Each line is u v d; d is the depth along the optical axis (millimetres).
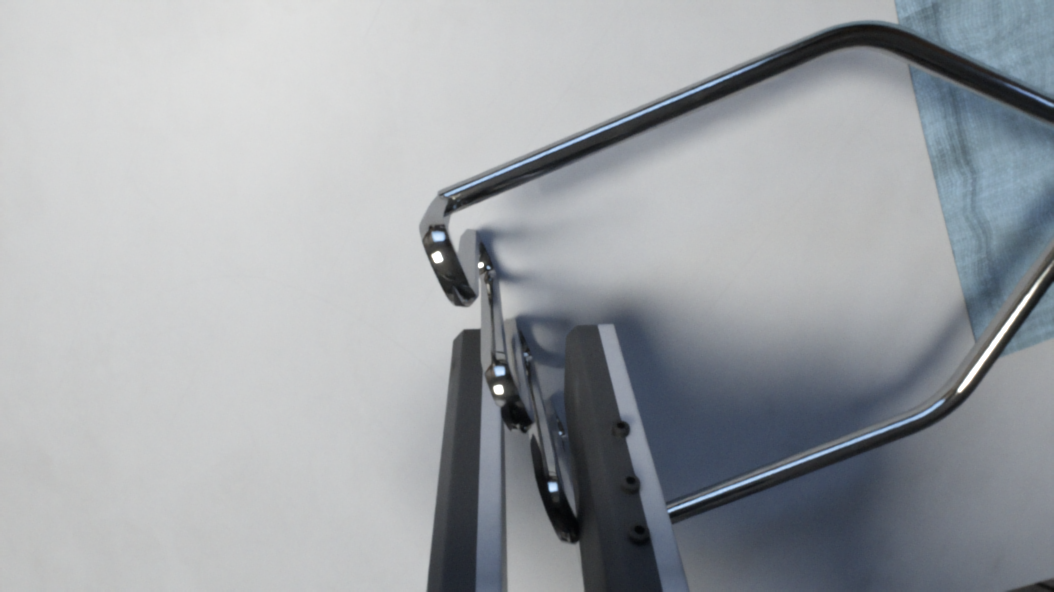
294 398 164
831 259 150
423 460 170
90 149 144
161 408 166
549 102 139
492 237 149
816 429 165
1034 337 155
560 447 134
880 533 176
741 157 142
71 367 162
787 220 147
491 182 112
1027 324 154
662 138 141
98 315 157
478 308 155
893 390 161
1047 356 158
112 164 145
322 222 148
